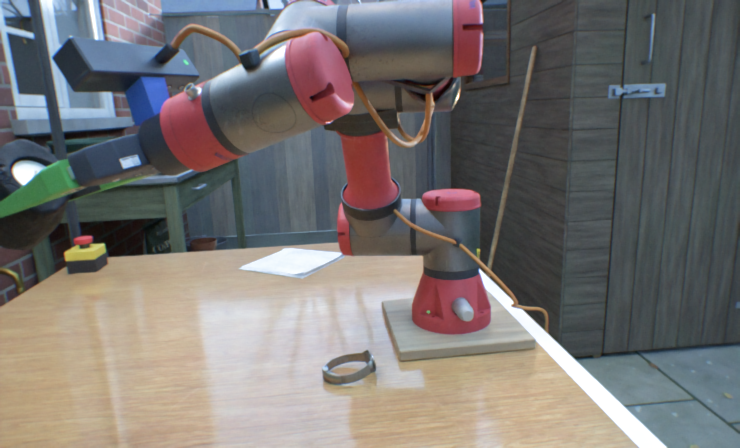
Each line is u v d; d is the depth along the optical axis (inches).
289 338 32.12
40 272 73.26
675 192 78.97
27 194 16.50
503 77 101.26
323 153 152.88
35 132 72.36
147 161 15.85
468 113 129.37
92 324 35.47
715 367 80.54
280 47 13.95
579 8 71.30
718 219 80.73
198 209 153.45
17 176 18.30
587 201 78.06
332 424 23.06
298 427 22.93
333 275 44.20
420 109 24.82
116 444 22.16
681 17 72.79
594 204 78.27
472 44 15.59
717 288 83.62
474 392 25.19
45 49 47.09
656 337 84.71
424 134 21.51
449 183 158.38
